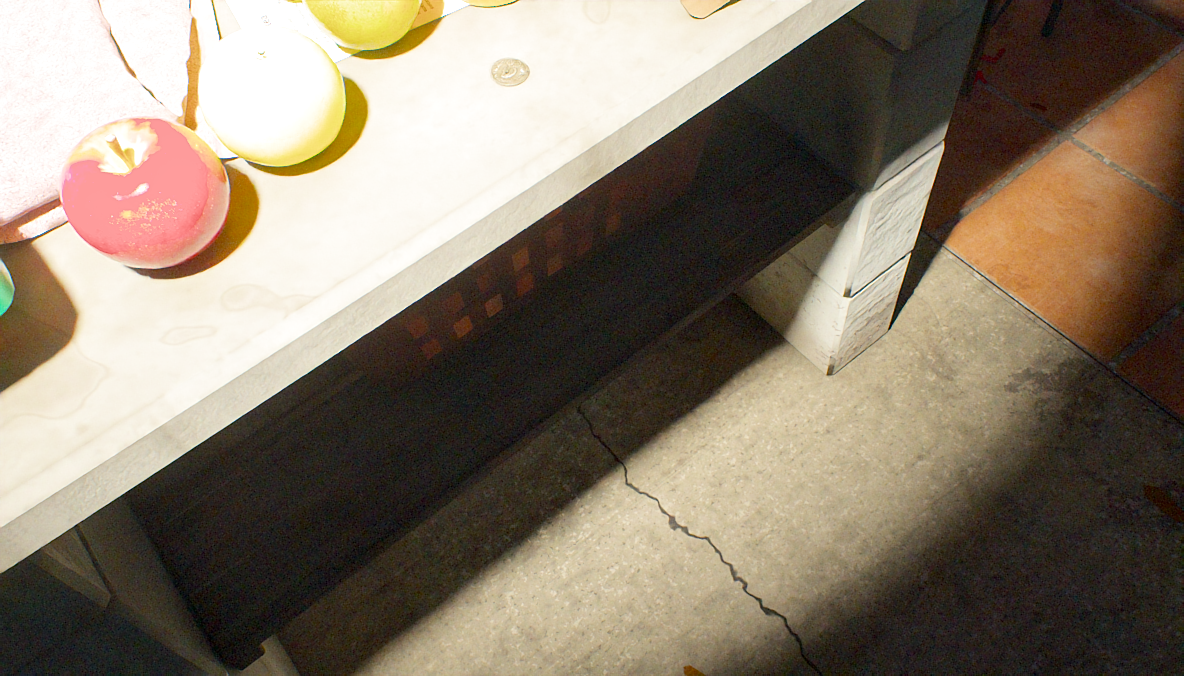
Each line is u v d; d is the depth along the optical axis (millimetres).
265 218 543
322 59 532
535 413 940
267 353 505
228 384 501
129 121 498
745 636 1198
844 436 1324
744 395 1367
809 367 1383
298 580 873
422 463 922
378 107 581
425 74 593
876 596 1211
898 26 877
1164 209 1476
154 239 486
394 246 526
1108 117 1575
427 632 1230
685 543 1263
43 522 483
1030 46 1668
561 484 1318
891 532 1251
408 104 581
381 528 892
